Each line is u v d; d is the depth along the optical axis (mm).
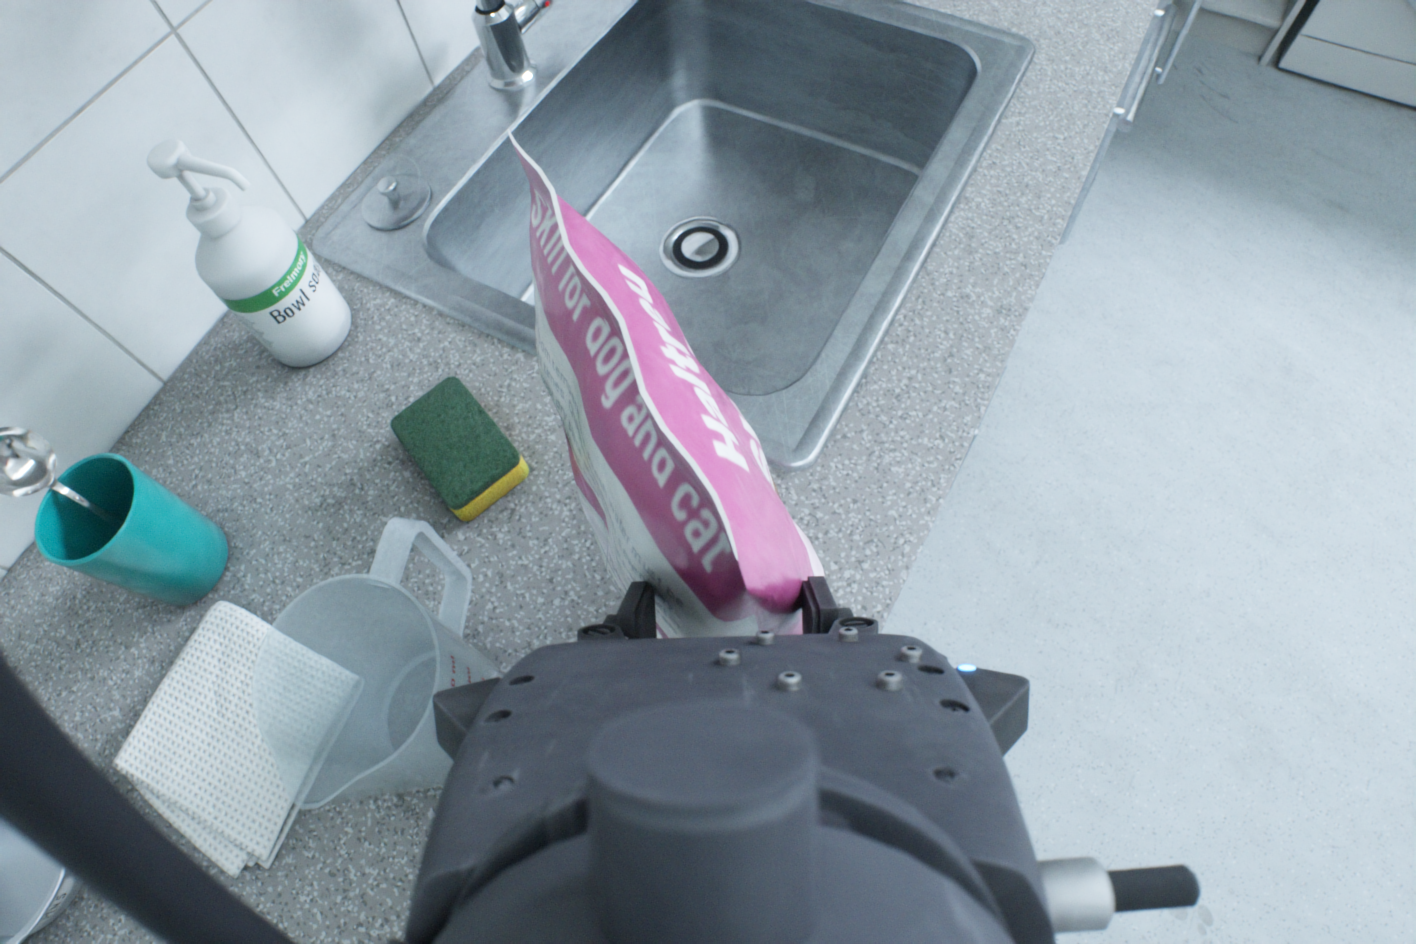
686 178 924
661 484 230
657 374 243
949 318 607
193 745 494
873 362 595
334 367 638
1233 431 1511
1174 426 1528
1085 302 1674
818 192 898
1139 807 1232
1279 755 1242
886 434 568
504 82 763
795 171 915
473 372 623
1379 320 1594
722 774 58
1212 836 1200
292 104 652
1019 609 1400
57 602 565
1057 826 1234
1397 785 1202
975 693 181
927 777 112
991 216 649
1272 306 1632
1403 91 1829
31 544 590
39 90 474
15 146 475
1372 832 1176
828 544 536
